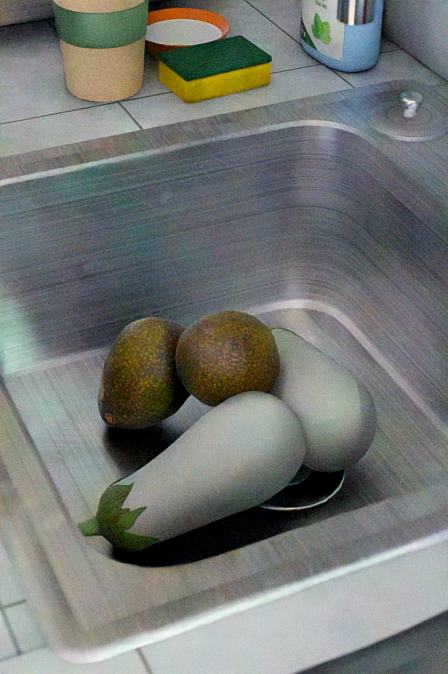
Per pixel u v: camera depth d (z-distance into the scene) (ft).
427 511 2.194
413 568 2.094
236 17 4.040
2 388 2.466
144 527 2.793
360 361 3.480
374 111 3.429
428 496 2.224
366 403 3.014
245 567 2.083
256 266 3.600
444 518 2.172
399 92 3.575
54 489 2.235
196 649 1.953
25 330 3.378
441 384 3.234
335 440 2.959
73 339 3.458
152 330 3.089
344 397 2.980
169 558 2.870
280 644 1.962
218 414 2.856
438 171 3.196
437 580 2.073
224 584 2.051
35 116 3.453
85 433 3.224
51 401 3.329
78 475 3.095
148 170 3.298
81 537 2.139
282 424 2.838
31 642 1.962
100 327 3.476
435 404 3.279
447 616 2.005
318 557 2.097
